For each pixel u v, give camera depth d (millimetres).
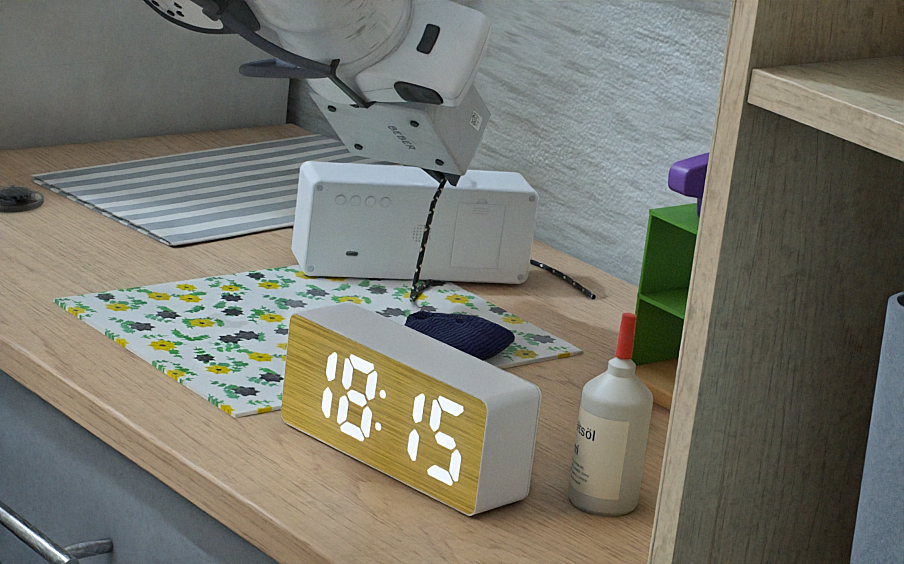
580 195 1919
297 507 1400
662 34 1827
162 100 2083
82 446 1557
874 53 1274
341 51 1549
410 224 1777
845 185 1293
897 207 1329
